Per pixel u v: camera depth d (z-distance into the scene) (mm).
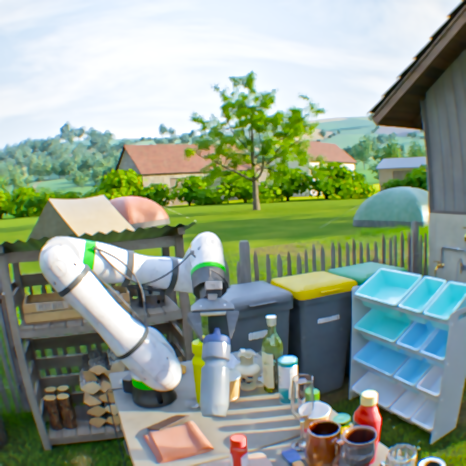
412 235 3902
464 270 3443
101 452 2172
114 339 1022
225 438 1047
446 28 2868
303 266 7928
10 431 2269
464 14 2668
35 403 2087
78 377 2596
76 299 975
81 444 2242
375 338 2474
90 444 2249
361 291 2646
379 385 2730
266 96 26056
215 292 1085
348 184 40091
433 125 3625
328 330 2747
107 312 1012
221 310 1111
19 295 2339
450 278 3632
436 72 3465
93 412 2290
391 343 2338
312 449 842
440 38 2978
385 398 2580
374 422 824
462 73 3126
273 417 1149
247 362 1334
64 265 956
